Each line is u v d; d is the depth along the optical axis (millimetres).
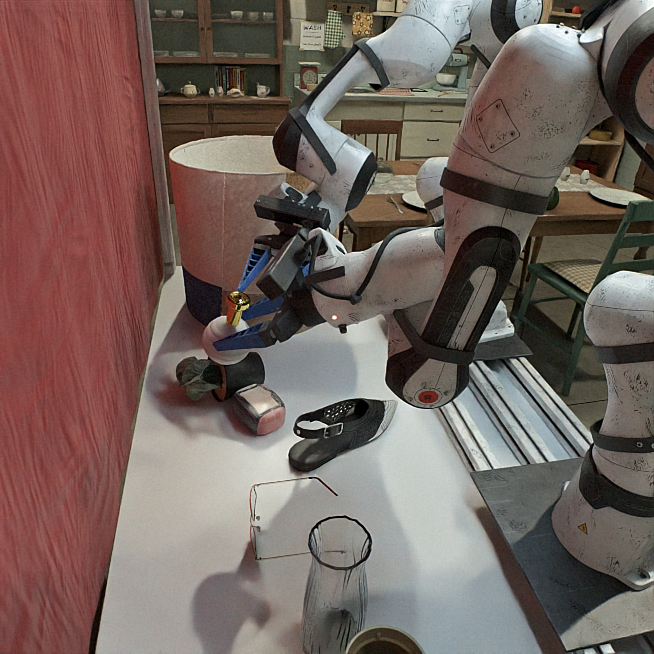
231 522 788
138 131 1231
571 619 624
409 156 4416
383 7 4131
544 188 482
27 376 495
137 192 1178
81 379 652
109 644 620
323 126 846
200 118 3999
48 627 489
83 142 730
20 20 507
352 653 562
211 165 1356
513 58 423
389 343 650
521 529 741
